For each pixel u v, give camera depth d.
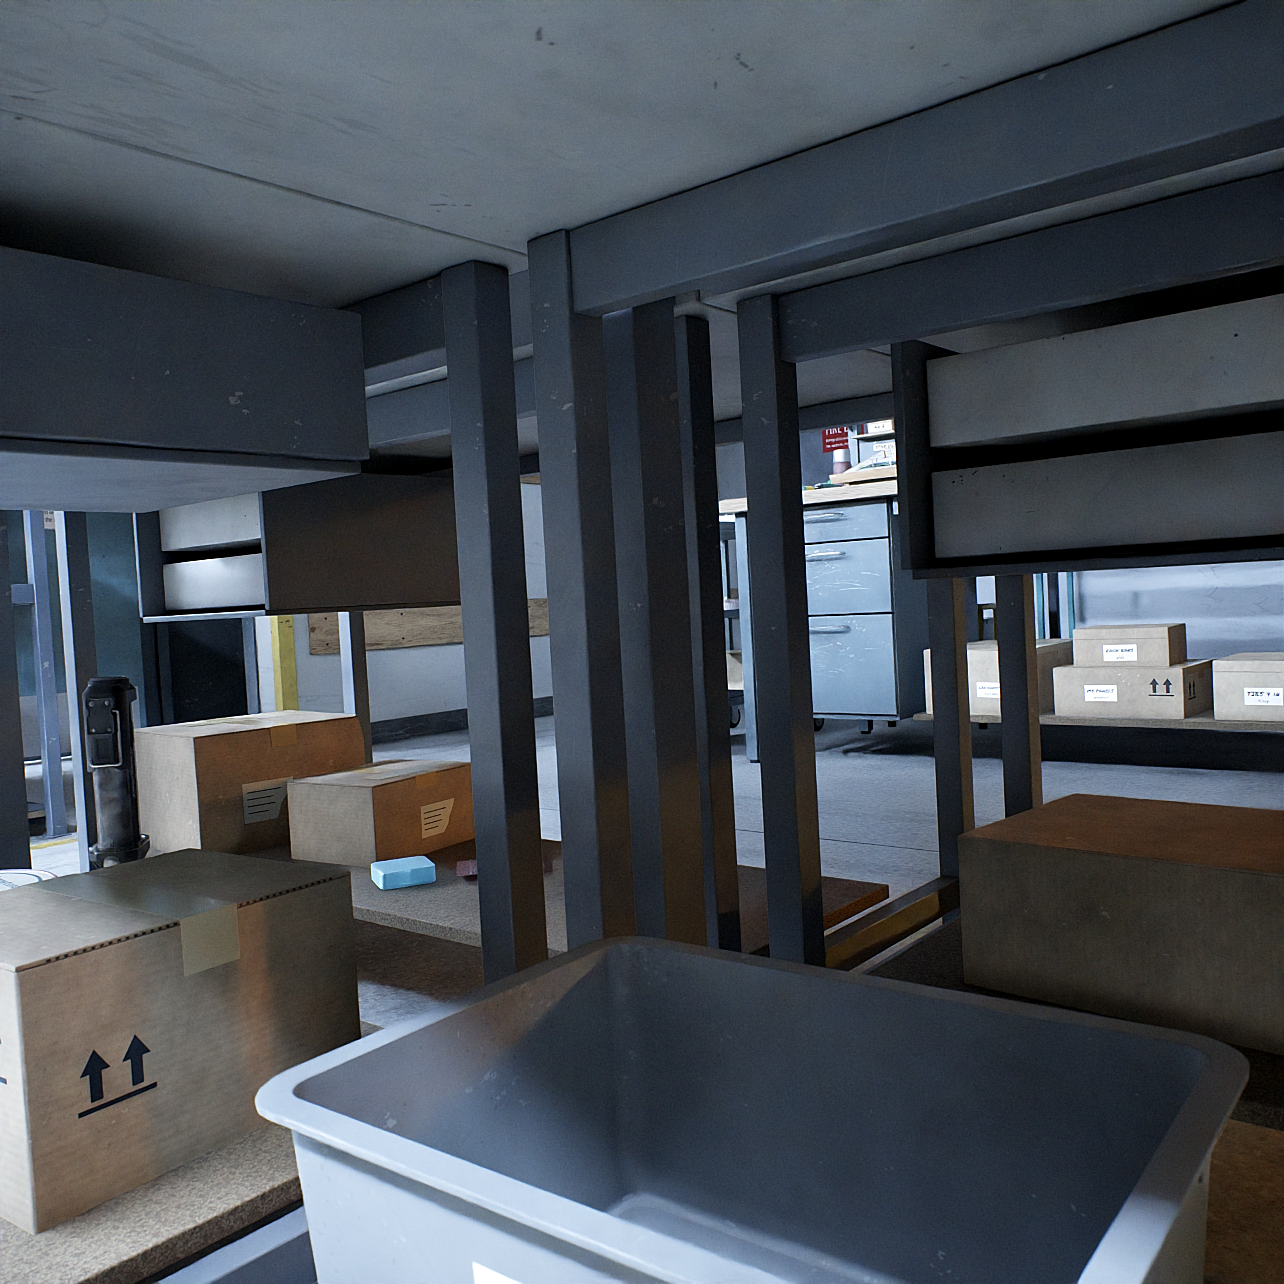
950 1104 0.621
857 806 3.022
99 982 0.789
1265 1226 1.009
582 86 0.613
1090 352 1.013
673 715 1.004
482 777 0.935
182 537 2.033
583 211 0.811
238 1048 0.877
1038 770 1.550
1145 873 0.988
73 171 0.690
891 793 3.182
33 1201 0.750
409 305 0.964
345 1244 0.529
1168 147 0.581
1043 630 5.761
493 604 0.915
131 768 1.138
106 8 0.510
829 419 1.703
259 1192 0.791
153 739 1.986
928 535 1.122
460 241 0.863
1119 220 0.867
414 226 0.825
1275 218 0.801
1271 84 0.549
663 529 0.998
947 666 1.597
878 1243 0.646
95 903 0.903
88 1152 0.780
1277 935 0.915
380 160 0.699
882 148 0.680
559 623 0.868
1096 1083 0.574
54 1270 0.708
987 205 0.654
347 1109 0.583
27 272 0.708
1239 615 5.668
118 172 0.696
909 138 0.669
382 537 1.970
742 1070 0.703
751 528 1.086
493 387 0.919
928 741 4.173
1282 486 0.923
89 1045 0.783
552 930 1.381
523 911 0.933
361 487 1.938
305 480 0.941
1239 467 0.943
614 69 0.596
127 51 0.549
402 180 0.734
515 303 1.057
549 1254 0.444
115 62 0.559
